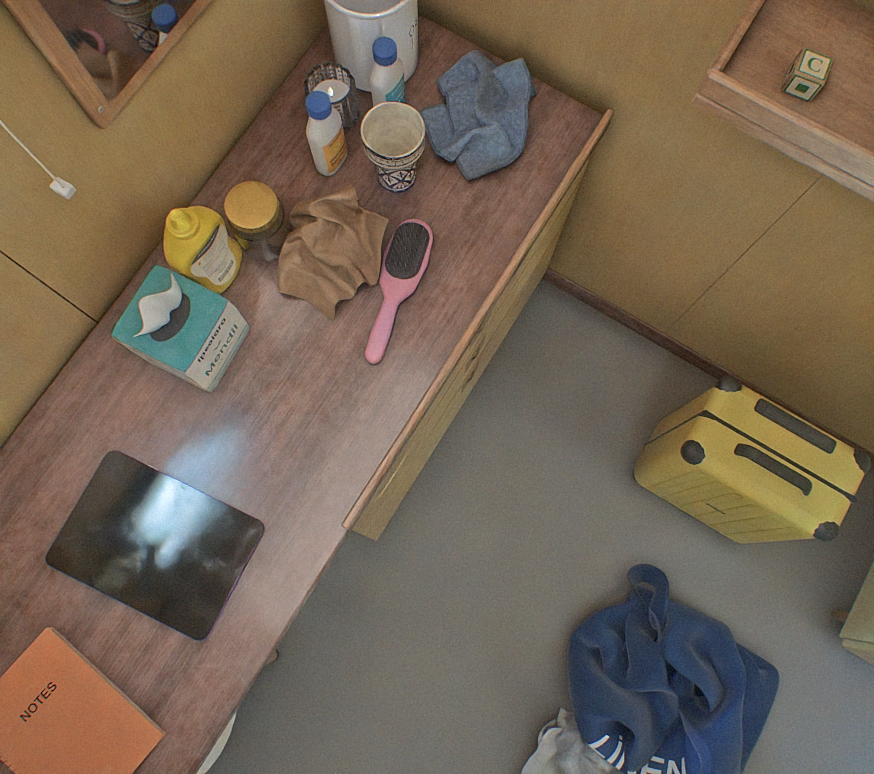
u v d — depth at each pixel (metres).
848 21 0.842
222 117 1.125
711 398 1.442
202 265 1.036
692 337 1.793
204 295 1.002
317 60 1.231
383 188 1.178
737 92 0.780
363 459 1.083
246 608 1.031
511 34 1.210
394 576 1.773
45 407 1.087
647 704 1.677
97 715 0.984
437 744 1.691
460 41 1.247
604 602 1.773
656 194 1.373
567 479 1.837
